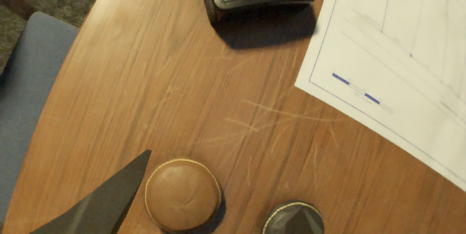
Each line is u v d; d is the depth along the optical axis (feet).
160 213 0.768
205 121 0.863
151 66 0.850
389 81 0.908
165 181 0.766
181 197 0.760
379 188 0.910
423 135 0.923
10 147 1.618
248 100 0.872
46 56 1.632
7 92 1.614
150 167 0.852
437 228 0.940
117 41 0.842
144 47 0.848
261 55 0.874
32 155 0.825
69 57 0.832
